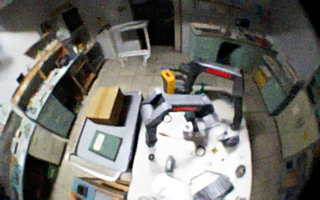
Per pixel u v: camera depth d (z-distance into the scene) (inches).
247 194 12.32
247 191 12.88
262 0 28.11
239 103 17.81
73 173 47.23
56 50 67.34
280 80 33.70
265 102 48.95
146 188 19.97
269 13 29.89
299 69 20.18
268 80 44.94
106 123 28.01
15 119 34.01
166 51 103.35
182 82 76.00
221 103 29.58
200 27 59.05
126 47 100.51
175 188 14.12
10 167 18.51
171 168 21.56
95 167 49.62
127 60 104.01
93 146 25.50
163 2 142.78
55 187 39.65
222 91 32.01
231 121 25.61
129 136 26.98
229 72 15.72
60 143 53.46
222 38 53.77
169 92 30.95
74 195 17.07
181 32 80.21
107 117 25.29
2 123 20.75
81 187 18.03
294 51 21.35
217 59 70.66
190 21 70.64
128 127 28.54
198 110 16.98
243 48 53.83
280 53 38.41
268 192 18.18
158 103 14.45
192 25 67.45
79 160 52.49
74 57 66.30
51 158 43.62
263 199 17.22
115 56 110.00
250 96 58.70
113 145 25.16
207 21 62.96
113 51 104.85
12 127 30.49
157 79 81.44
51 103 49.02
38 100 45.18
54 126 50.27
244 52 55.85
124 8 67.63
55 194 36.18
